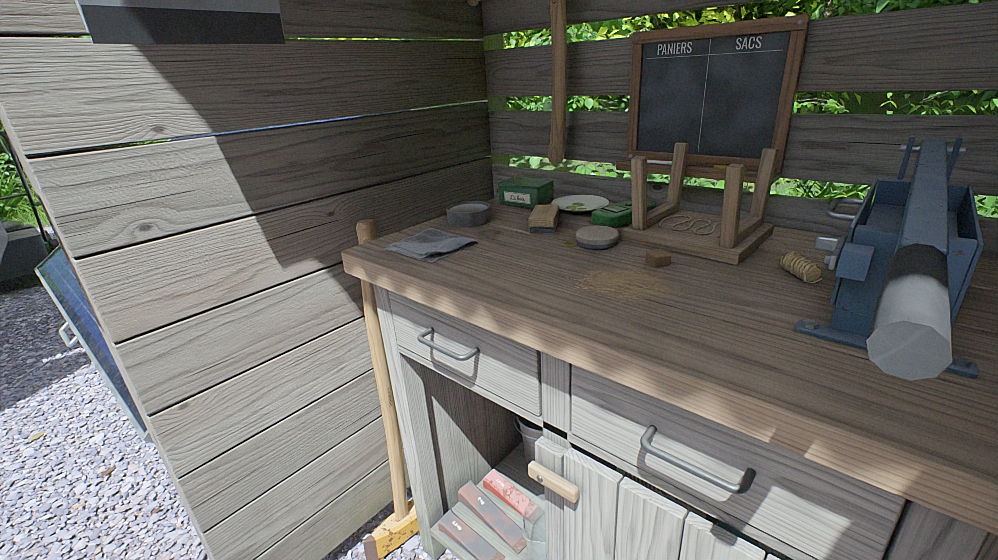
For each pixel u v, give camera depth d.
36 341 2.393
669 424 0.544
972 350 0.472
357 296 1.045
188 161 0.742
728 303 0.589
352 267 0.841
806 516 0.471
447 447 1.136
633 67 0.929
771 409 0.416
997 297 0.566
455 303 0.673
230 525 0.937
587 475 0.644
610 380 0.580
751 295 0.606
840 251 0.475
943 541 0.398
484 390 0.772
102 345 1.356
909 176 0.725
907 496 0.368
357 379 1.098
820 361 0.469
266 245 0.866
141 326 0.744
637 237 0.795
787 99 0.781
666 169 0.910
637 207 0.785
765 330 0.529
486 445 1.264
